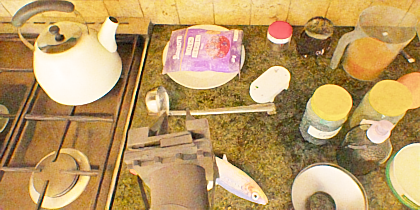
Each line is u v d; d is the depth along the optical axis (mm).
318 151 677
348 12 813
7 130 761
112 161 702
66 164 678
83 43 669
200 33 807
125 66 842
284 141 694
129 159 280
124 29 857
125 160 279
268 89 738
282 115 728
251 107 718
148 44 866
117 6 852
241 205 628
